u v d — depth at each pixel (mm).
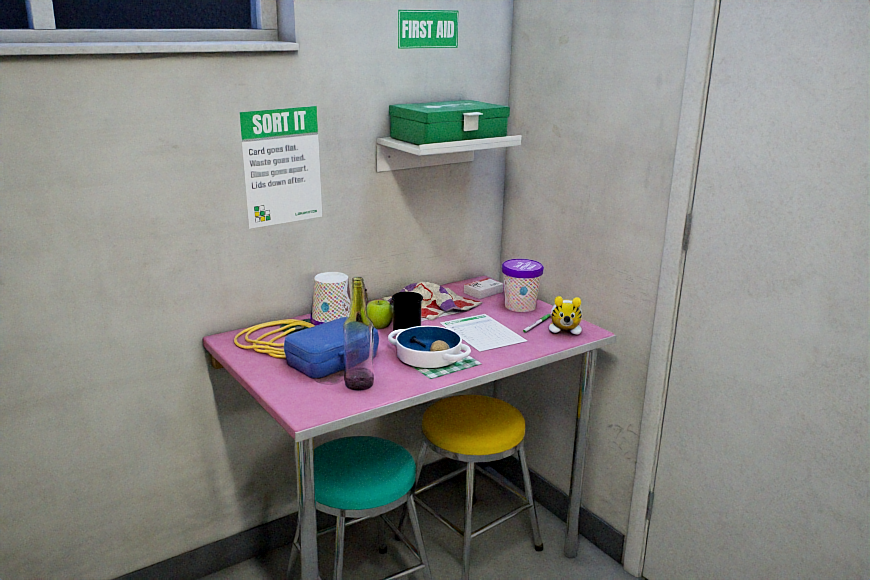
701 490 2039
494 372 1877
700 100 1815
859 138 1545
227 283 2030
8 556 1910
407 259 2343
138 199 1837
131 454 2017
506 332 2092
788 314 1741
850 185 1576
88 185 1765
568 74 2159
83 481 1964
